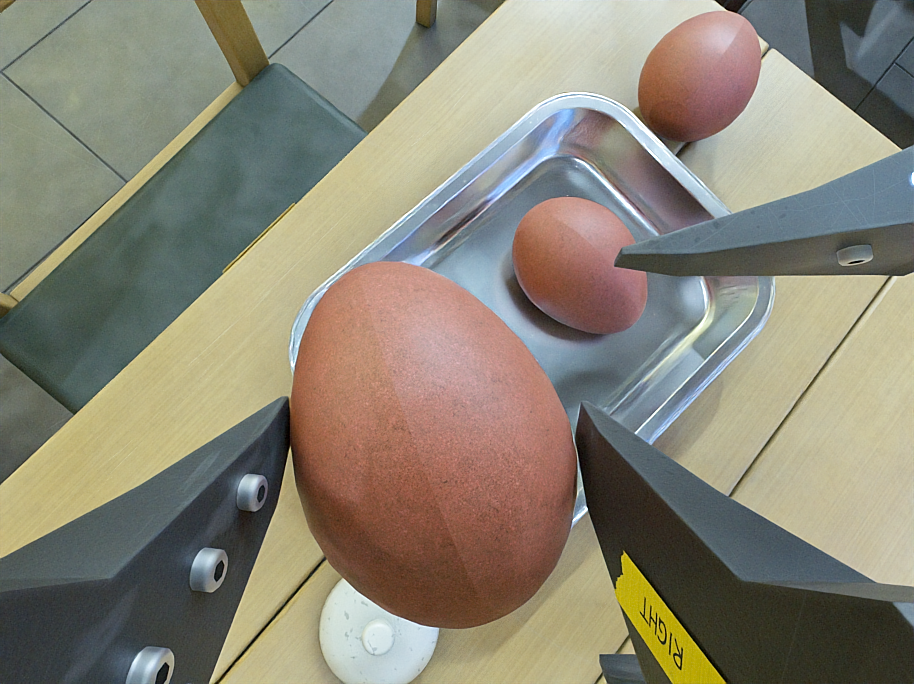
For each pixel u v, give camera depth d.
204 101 1.069
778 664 0.065
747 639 0.070
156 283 0.559
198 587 0.086
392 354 0.105
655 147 0.304
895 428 0.327
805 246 0.122
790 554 0.076
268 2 1.117
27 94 1.043
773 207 0.118
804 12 1.220
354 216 0.323
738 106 0.306
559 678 0.288
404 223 0.285
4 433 0.937
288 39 1.107
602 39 0.357
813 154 0.355
